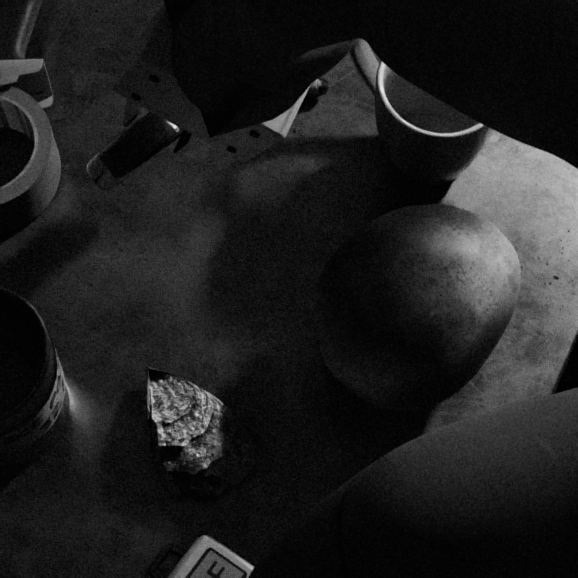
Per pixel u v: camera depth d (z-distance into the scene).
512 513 0.407
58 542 0.928
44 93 1.046
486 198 1.024
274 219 1.017
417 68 0.496
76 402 0.965
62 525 0.932
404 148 0.954
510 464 0.415
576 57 0.399
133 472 0.947
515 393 0.969
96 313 0.989
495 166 1.034
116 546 0.927
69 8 1.084
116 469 0.947
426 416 0.962
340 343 0.884
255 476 0.946
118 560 0.924
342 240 1.011
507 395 0.968
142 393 0.967
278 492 0.942
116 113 1.049
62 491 0.941
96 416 0.961
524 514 0.405
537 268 1.004
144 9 1.084
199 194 1.024
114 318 0.988
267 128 0.769
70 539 0.929
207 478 0.926
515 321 0.989
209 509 0.937
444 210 0.913
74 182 1.027
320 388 0.970
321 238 1.011
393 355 0.871
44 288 0.996
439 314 0.869
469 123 1.019
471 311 0.876
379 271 0.880
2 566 0.921
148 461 0.950
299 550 0.450
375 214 1.019
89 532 0.931
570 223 1.017
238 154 0.829
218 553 0.904
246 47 0.640
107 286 0.997
